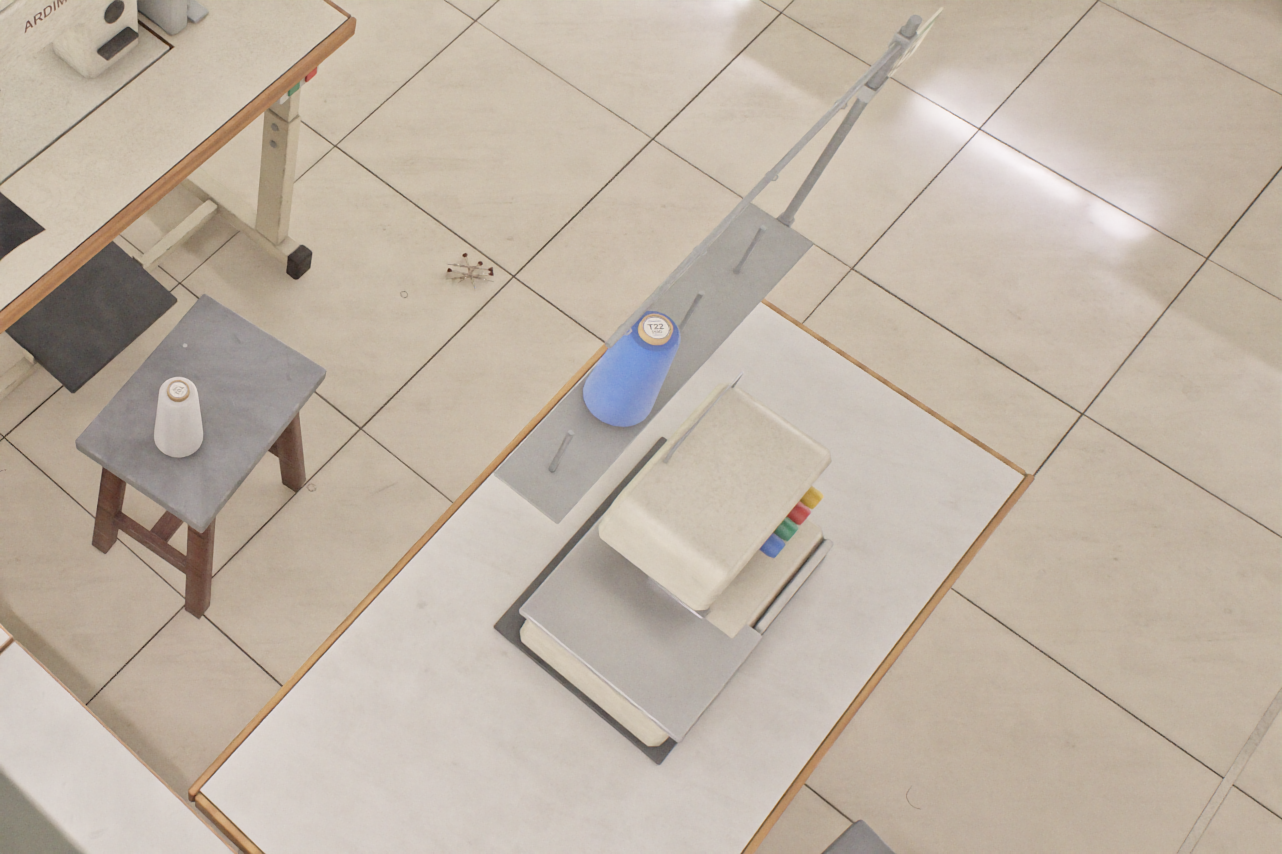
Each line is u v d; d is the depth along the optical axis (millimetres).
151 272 3105
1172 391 3052
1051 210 3258
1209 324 3131
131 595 2757
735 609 1854
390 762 1875
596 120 3342
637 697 1797
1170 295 3162
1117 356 3087
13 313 2187
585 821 1851
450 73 3395
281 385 2473
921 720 2706
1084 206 3266
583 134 3322
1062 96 3410
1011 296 3149
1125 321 3128
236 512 2846
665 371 1643
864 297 3137
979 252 3200
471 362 3027
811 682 1948
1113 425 3010
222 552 2805
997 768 2671
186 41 2436
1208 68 3457
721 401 1812
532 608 1845
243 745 1878
